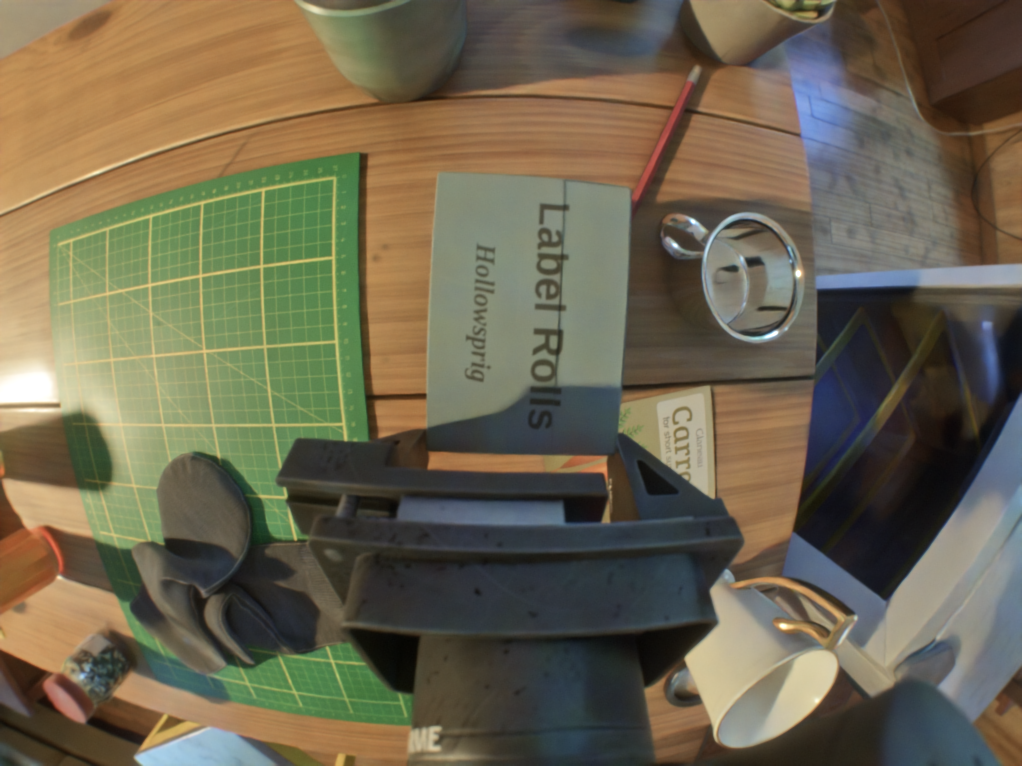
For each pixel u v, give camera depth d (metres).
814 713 1.344
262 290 0.226
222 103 0.206
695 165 0.237
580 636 0.077
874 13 0.894
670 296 0.248
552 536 0.090
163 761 0.336
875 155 0.980
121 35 0.182
